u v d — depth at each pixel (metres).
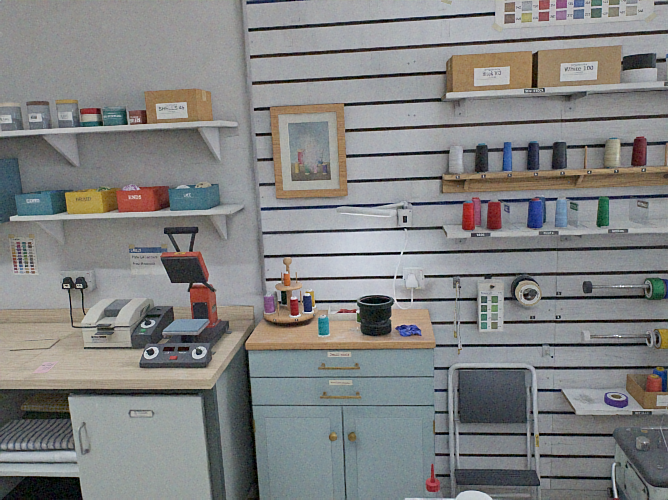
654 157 2.137
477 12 2.098
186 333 1.998
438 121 2.186
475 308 2.314
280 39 2.184
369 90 2.189
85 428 1.923
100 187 2.295
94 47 2.275
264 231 2.336
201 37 2.228
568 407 2.357
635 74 1.962
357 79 2.185
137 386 1.857
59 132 2.109
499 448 2.422
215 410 1.882
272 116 2.211
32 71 2.318
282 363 2.039
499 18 2.093
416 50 2.144
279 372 2.047
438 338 2.354
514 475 2.286
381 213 1.988
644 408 2.136
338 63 2.180
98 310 2.175
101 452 1.935
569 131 2.148
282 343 2.015
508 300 2.295
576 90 1.933
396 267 2.283
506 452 2.422
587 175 2.157
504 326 2.317
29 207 2.234
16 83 2.334
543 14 2.076
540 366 2.335
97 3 2.241
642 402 2.145
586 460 2.394
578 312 2.277
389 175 2.244
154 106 2.094
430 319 2.196
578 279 2.251
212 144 2.205
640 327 2.265
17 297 2.520
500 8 2.086
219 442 1.916
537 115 2.148
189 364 1.917
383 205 2.284
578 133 2.146
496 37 2.108
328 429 2.070
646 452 0.949
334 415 2.059
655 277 2.221
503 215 2.232
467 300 2.313
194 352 1.944
